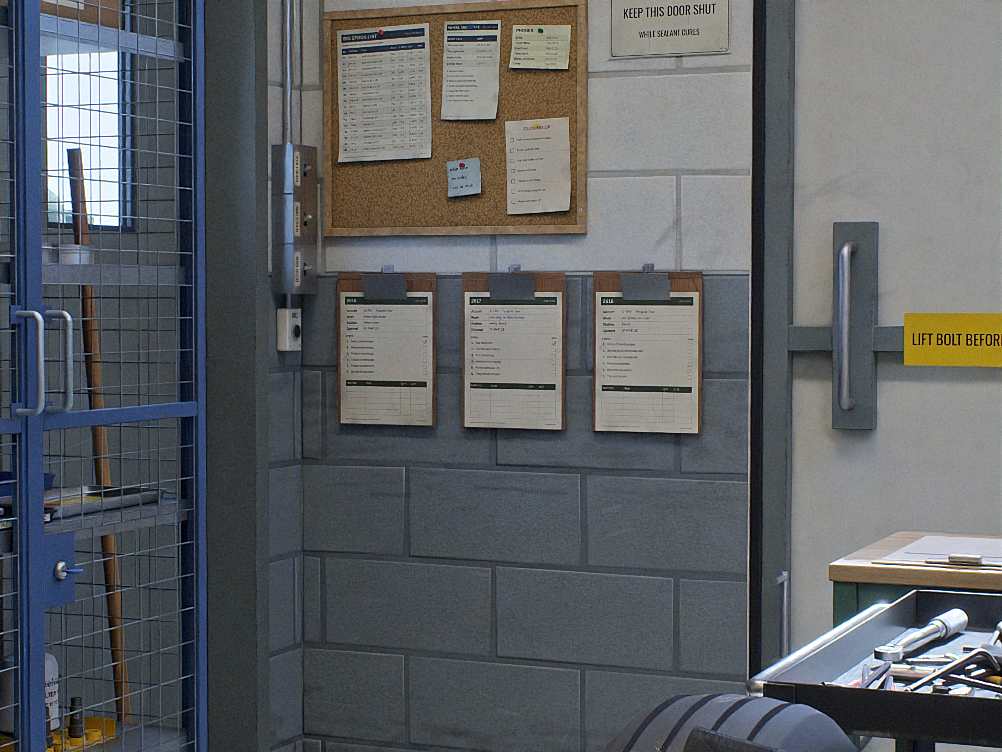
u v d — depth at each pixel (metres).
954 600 2.456
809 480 4.017
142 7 4.021
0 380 3.436
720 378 4.030
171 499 3.163
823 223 3.987
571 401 4.155
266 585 4.265
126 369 3.992
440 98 4.232
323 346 4.377
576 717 4.178
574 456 4.157
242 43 4.194
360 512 4.358
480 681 4.260
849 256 3.870
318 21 4.355
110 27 3.061
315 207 4.331
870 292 3.914
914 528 3.938
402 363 4.288
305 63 4.370
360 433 4.352
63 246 2.996
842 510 3.993
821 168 3.984
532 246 4.176
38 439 2.751
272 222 4.266
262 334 4.232
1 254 2.890
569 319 4.152
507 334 4.190
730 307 4.015
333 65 4.329
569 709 4.183
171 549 4.152
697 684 4.072
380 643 4.351
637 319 4.076
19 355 2.720
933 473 3.920
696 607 4.067
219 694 4.275
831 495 4.001
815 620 4.023
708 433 4.042
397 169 4.278
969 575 2.494
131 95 4.002
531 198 4.158
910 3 3.903
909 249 3.922
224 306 4.235
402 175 4.274
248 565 4.235
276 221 4.262
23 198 2.717
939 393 3.909
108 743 3.082
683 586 4.076
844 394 3.876
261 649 4.251
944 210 3.892
